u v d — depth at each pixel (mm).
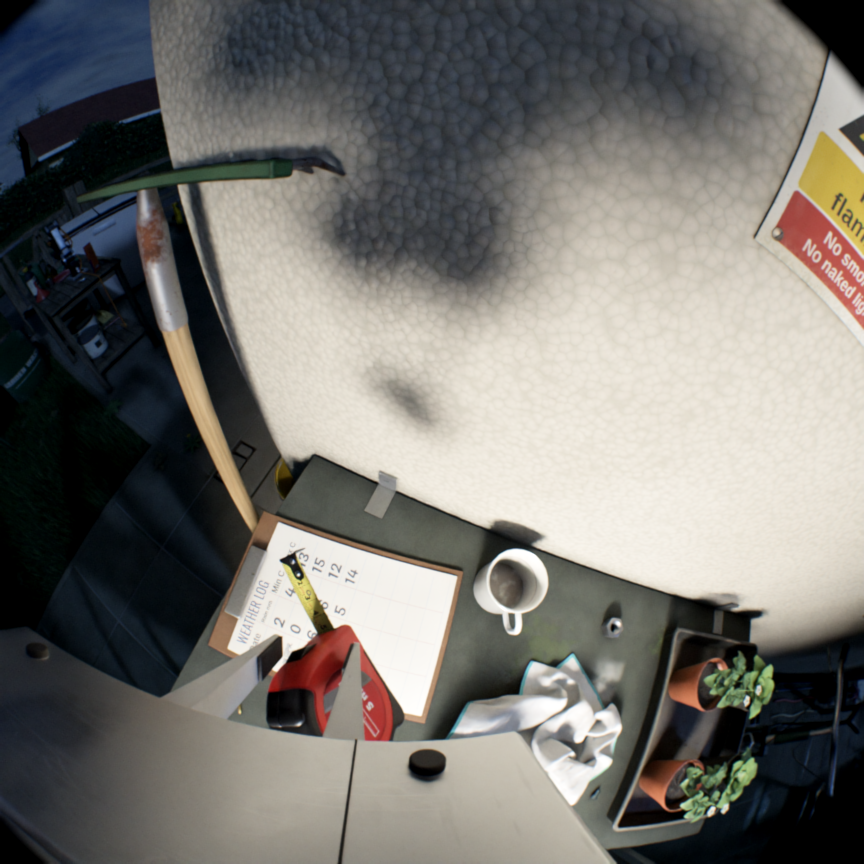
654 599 416
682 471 230
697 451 207
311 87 122
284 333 325
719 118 58
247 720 293
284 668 124
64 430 1459
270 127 150
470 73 97
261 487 1444
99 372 1553
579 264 158
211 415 322
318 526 470
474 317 220
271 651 121
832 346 86
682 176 91
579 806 219
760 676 223
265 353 370
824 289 72
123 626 956
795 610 282
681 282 132
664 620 393
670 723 278
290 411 462
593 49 64
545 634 393
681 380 175
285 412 473
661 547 331
